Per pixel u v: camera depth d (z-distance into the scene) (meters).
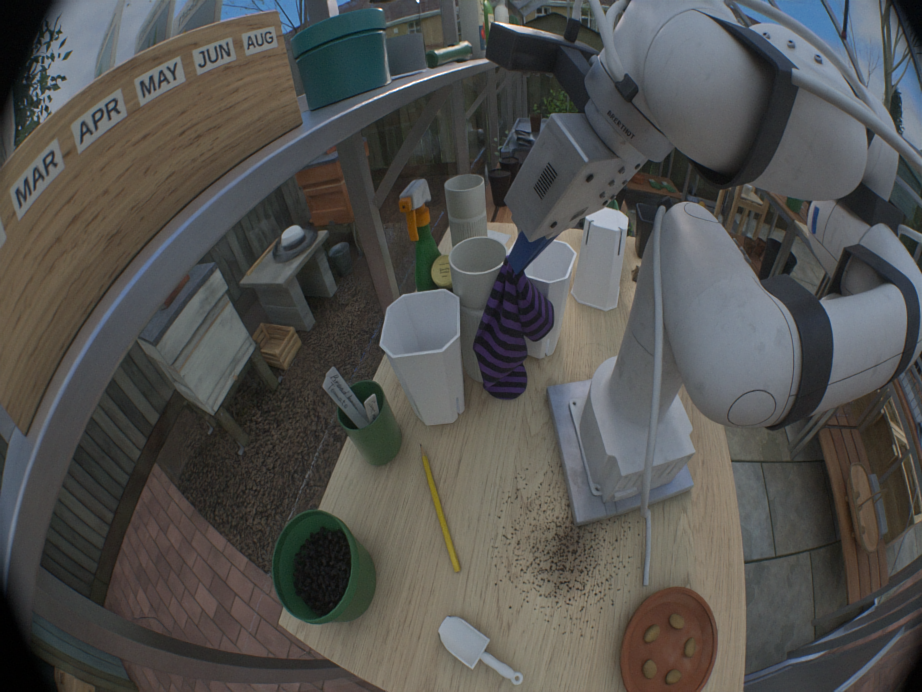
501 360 0.413
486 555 0.331
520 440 0.421
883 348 0.064
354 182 0.441
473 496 0.378
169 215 0.081
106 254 0.053
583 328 0.539
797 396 0.104
